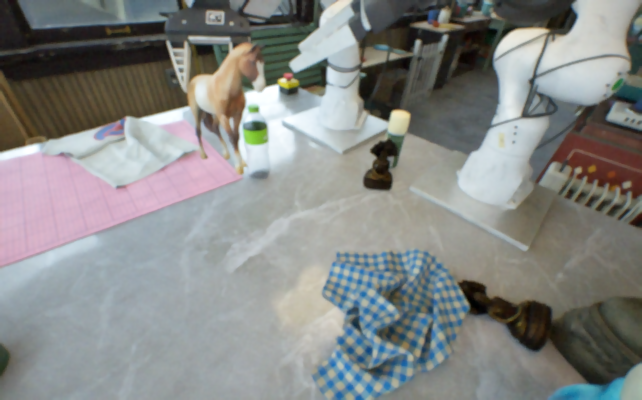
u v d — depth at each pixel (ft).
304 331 1.577
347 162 2.959
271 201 2.408
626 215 4.166
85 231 2.020
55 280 1.724
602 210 4.453
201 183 2.523
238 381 1.372
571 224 2.415
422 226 2.285
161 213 2.218
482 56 17.721
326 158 2.995
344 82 3.107
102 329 1.520
